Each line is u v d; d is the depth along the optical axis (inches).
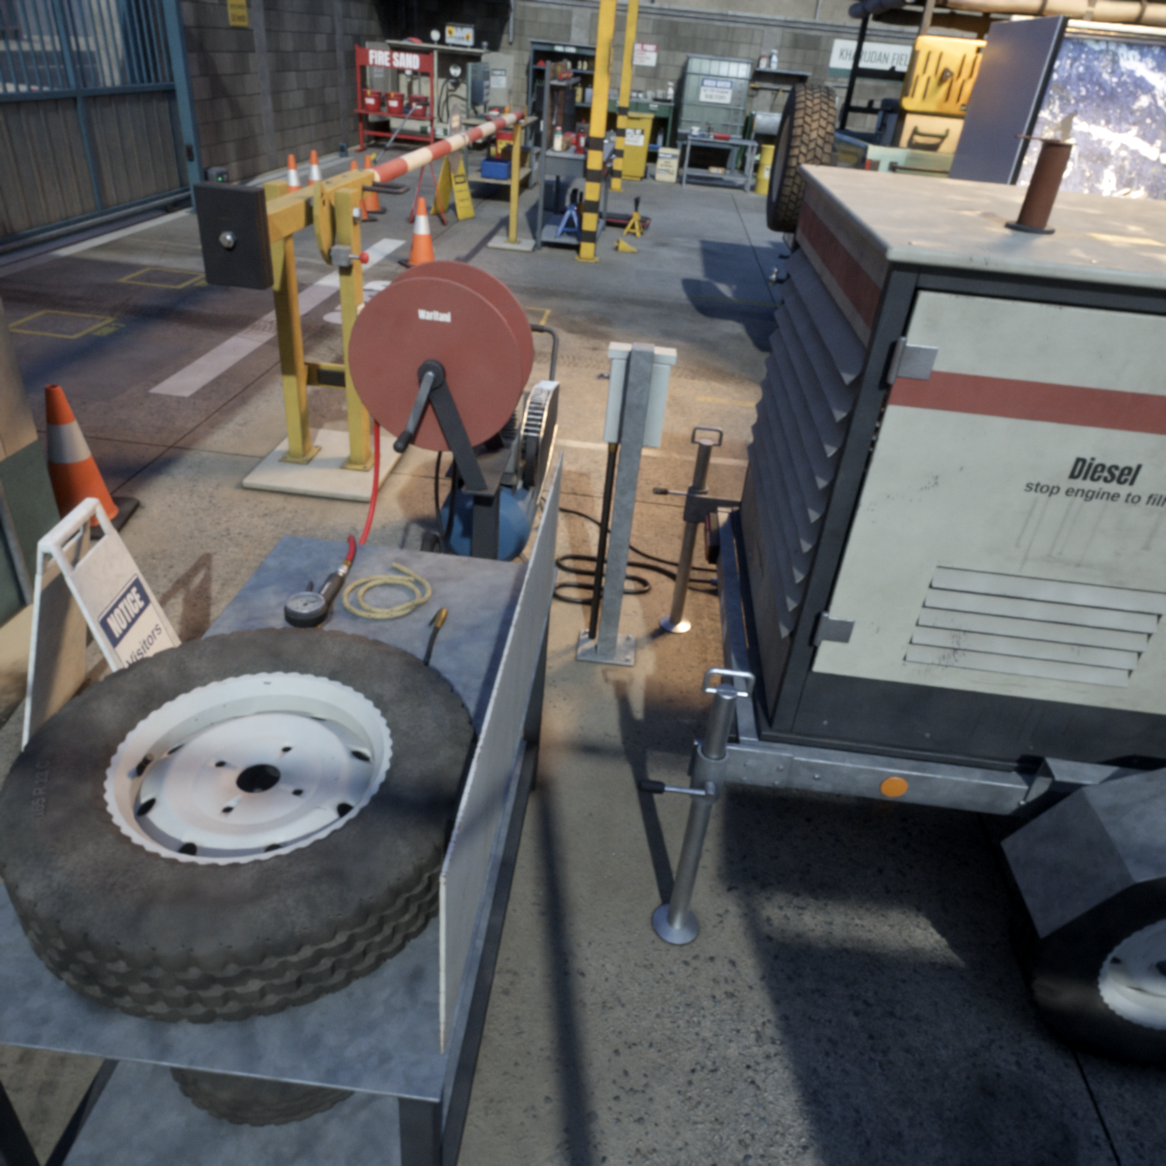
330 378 143.03
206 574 116.41
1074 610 60.37
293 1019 40.15
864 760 67.94
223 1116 53.06
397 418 80.07
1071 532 57.18
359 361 77.57
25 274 228.56
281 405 168.47
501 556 111.09
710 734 63.95
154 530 124.87
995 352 51.66
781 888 80.44
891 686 65.57
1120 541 57.22
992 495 56.32
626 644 110.54
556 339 129.96
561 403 182.69
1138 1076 68.17
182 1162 51.59
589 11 550.69
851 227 61.94
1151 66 158.89
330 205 123.89
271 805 45.23
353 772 47.37
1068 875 60.61
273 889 38.46
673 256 322.92
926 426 54.34
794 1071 66.03
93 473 121.69
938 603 60.57
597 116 280.58
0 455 100.27
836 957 74.75
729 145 538.13
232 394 171.04
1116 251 53.86
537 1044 66.05
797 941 75.76
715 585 123.27
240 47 366.00
